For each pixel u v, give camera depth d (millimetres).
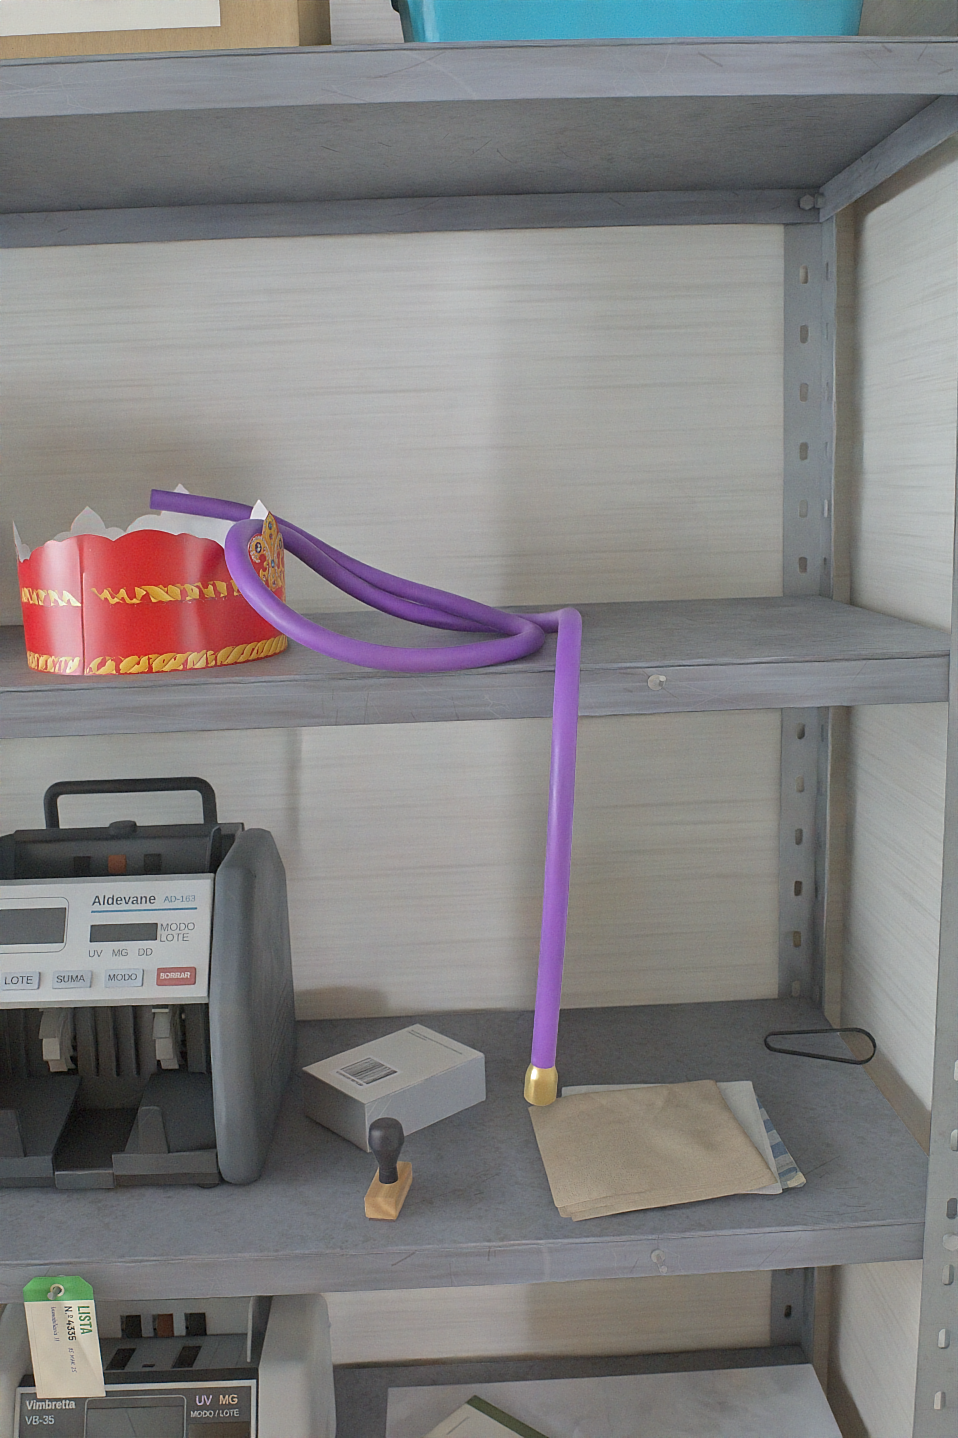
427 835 1171
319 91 691
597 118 836
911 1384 1043
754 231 1081
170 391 1091
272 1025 959
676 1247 829
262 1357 998
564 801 713
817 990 1187
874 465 1062
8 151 856
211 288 1076
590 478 1116
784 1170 882
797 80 698
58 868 1002
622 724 1158
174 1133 910
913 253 952
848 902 1180
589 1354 1278
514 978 1200
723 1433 1149
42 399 1088
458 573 1128
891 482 1024
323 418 1099
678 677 758
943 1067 808
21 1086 963
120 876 916
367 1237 834
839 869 1190
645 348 1097
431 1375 1244
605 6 749
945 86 700
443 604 916
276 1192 892
